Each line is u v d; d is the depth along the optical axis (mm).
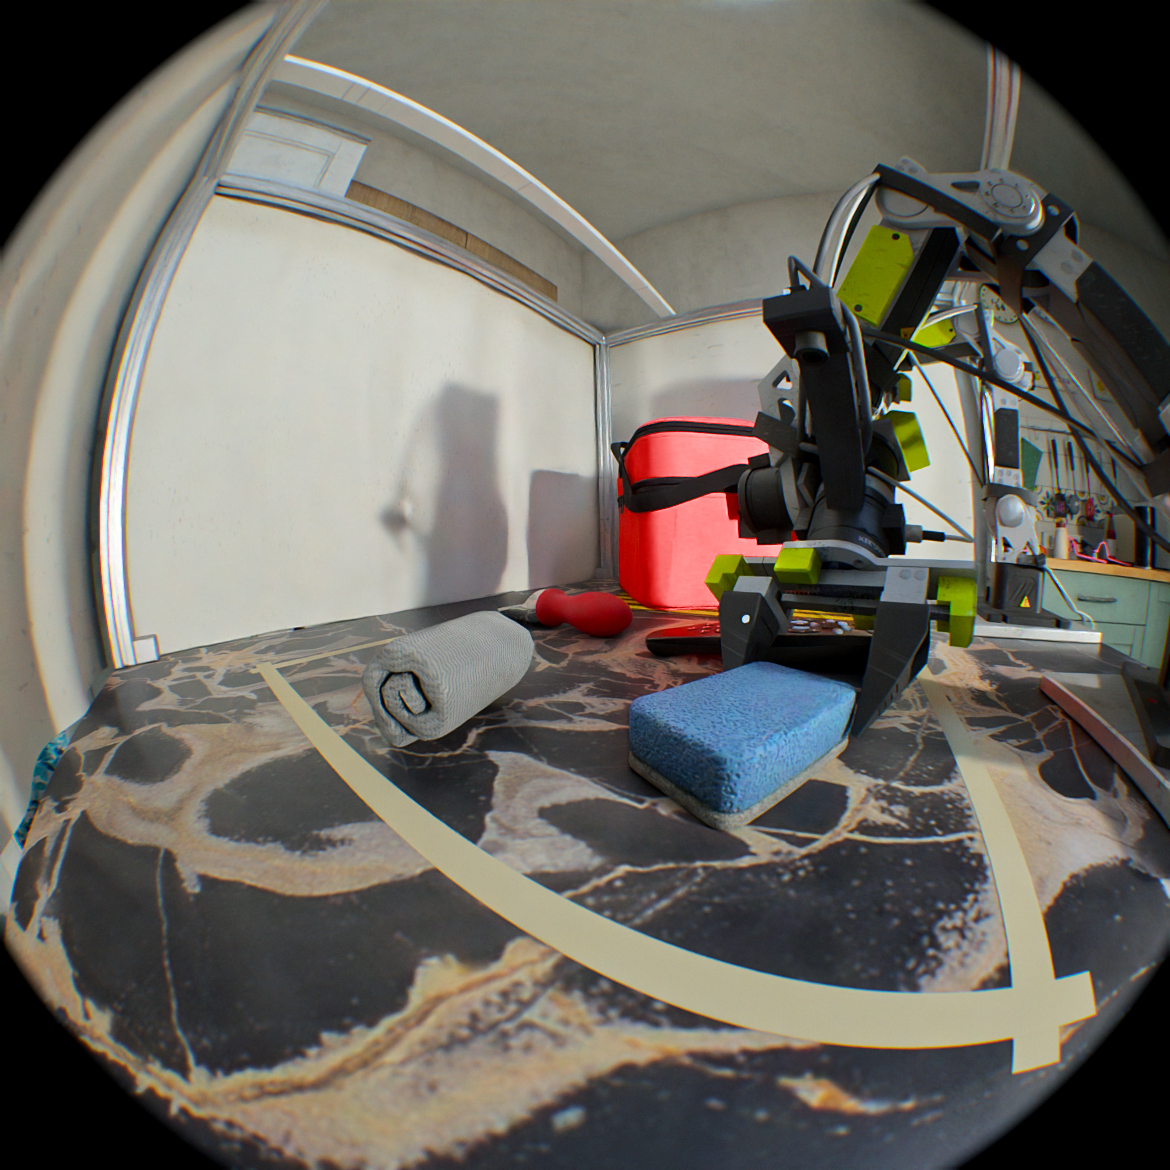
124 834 52
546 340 801
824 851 90
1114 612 404
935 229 102
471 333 614
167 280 158
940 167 493
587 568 986
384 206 647
